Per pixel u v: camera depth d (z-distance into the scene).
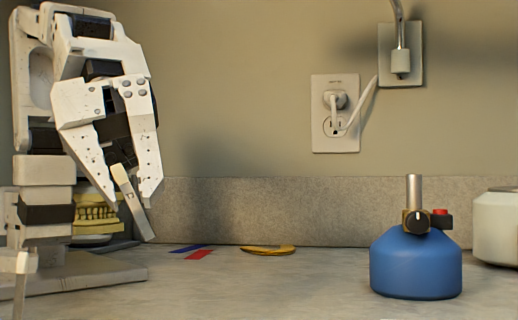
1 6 0.839
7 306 0.472
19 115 0.546
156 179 0.377
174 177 0.865
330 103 0.803
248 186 0.841
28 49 0.565
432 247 0.485
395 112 0.818
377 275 0.503
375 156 0.823
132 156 0.494
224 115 0.869
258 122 0.858
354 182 0.811
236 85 0.865
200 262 0.691
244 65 0.863
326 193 0.819
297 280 0.575
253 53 0.861
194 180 0.858
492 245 0.633
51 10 0.451
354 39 0.831
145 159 0.383
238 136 0.864
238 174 0.863
